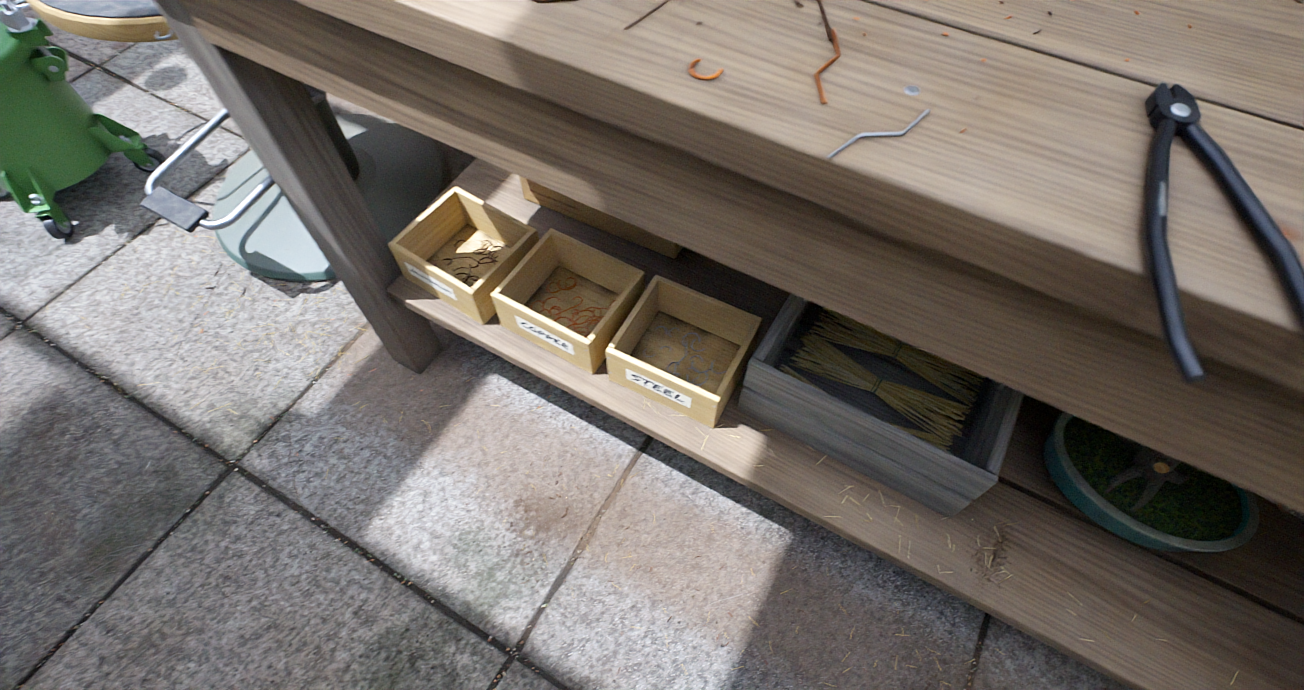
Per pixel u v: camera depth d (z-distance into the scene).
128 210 1.489
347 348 1.295
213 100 1.696
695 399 0.882
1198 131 0.350
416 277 1.037
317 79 0.600
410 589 1.052
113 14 0.904
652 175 0.465
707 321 0.986
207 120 1.658
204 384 1.249
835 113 0.371
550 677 0.984
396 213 1.437
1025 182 0.342
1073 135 0.361
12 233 1.453
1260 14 0.422
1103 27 0.414
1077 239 0.321
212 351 1.289
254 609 1.033
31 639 1.010
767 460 0.902
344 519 1.110
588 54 0.401
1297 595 0.807
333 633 1.015
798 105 0.375
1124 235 0.322
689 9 0.426
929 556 0.832
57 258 1.415
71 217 1.478
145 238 1.444
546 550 1.082
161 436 1.192
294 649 1.003
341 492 1.135
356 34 0.517
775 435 0.922
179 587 1.051
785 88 0.383
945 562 0.828
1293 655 0.771
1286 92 0.380
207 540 1.091
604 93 0.400
